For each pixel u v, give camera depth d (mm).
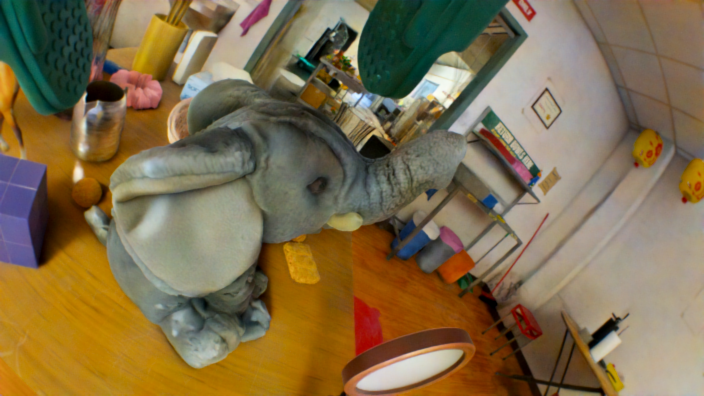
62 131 211
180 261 136
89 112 194
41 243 129
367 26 76
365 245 2155
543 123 2174
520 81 1981
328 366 279
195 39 463
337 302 375
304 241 433
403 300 1900
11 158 95
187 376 172
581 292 2124
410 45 59
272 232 165
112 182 100
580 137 2287
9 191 86
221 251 148
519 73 1944
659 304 1323
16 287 89
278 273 344
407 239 2111
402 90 75
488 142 1941
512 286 2901
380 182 187
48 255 133
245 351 230
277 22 1630
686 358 825
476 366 1794
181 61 481
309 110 171
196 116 198
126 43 1482
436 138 188
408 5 59
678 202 1466
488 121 2131
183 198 132
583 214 2502
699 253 1100
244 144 134
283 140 146
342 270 441
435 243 2418
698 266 1071
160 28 378
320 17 8432
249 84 195
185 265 138
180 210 133
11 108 98
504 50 1872
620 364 1389
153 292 152
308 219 172
